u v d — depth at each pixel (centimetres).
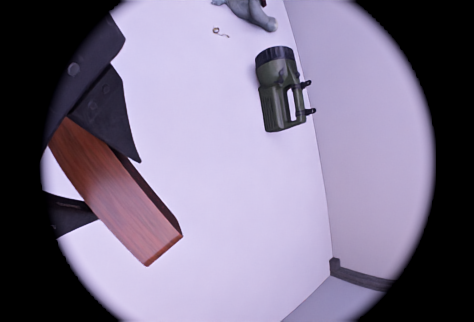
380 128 53.3
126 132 11.6
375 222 58.2
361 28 50.7
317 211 69.8
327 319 49.8
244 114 53.4
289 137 64.1
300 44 72.1
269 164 57.2
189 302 38.7
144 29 38.6
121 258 32.3
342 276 67.7
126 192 12.5
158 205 14.9
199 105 45.4
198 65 46.2
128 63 36.3
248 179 51.9
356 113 59.1
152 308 34.0
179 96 42.6
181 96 42.8
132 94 36.5
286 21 72.3
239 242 48.1
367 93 54.7
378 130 53.9
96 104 8.2
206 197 44.1
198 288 40.4
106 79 8.1
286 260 57.7
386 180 53.9
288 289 57.2
